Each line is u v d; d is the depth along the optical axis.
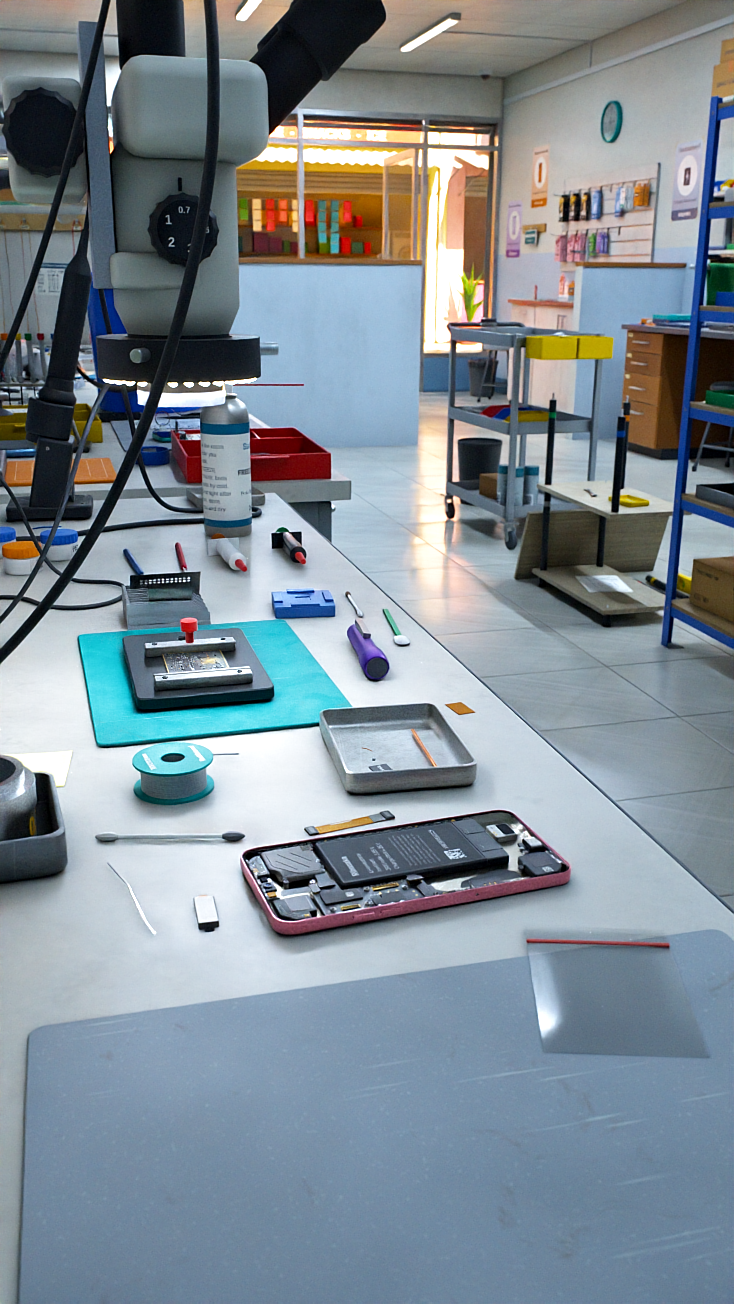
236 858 0.557
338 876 0.527
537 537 4.076
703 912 0.512
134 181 0.645
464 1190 0.353
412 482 6.127
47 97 0.601
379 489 5.921
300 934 0.493
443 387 10.938
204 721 0.719
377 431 7.396
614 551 4.208
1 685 0.788
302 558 1.101
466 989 0.452
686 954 0.477
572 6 7.536
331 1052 0.415
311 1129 0.377
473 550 4.614
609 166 8.508
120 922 0.501
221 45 8.904
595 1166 0.363
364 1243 0.333
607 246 8.594
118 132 0.656
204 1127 0.378
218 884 0.533
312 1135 0.375
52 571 1.090
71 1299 0.314
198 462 1.550
